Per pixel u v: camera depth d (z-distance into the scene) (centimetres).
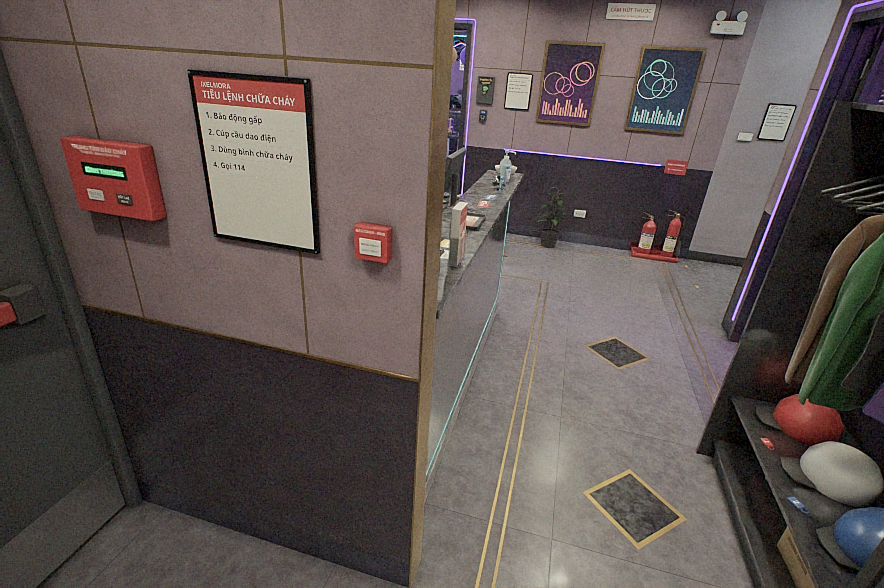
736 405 219.4
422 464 154.7
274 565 178.5
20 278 142.9
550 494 216.0
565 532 198.6
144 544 183.0
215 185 123.0
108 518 189.5
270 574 175.3
